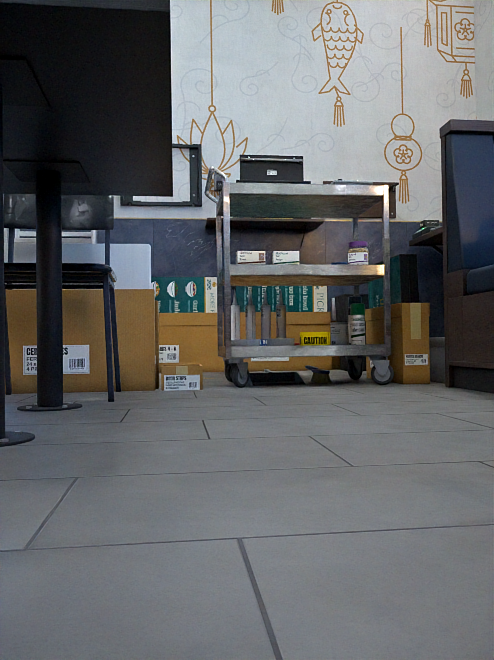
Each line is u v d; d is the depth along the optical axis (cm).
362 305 263.1
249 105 424.7
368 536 58.1
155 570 50.1
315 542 56.5
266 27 427.2
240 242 421.0
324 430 128.4
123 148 163.4
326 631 39.1
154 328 247.1
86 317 243.5
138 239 412.3
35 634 39.2
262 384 268.7
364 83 435.4
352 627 39.6
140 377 245.7
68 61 113.0
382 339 288.8
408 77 439.7
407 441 112.8
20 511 68.5
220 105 422.1
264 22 427.1
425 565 50.4
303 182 420.0
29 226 228.9
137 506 70.0
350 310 266.4
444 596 44.2
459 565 50.3
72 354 242.5
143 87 124.9
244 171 423.1
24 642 38.2
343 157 432.5
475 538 57.0
